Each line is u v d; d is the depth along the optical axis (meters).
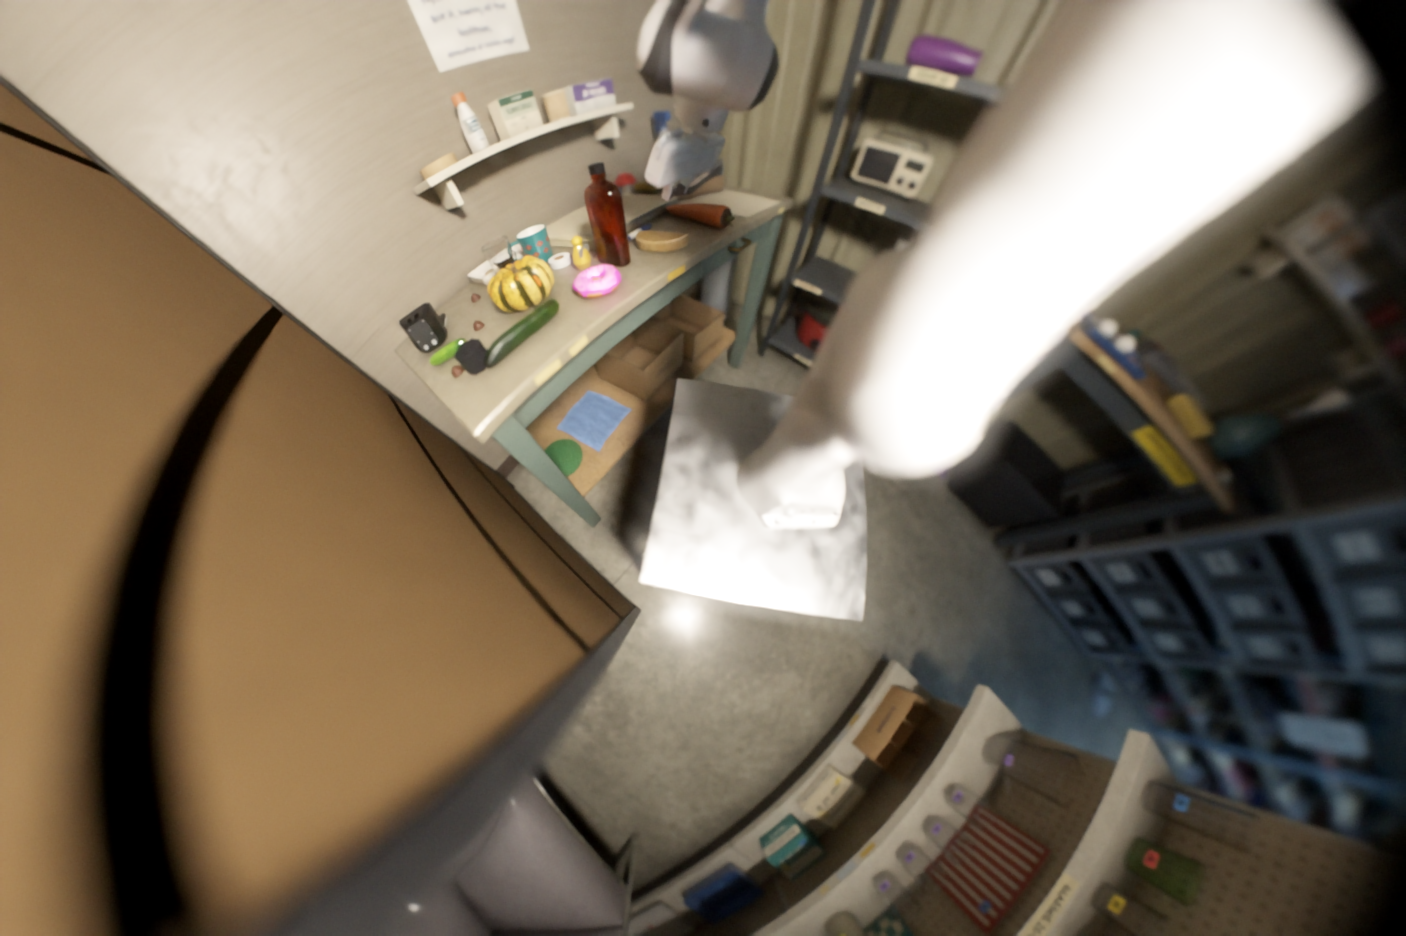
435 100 0.214
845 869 0.279
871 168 0.359
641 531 1.165
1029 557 0.540
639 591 1.094
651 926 0.492
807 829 0.525
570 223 0.566
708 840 0.692
